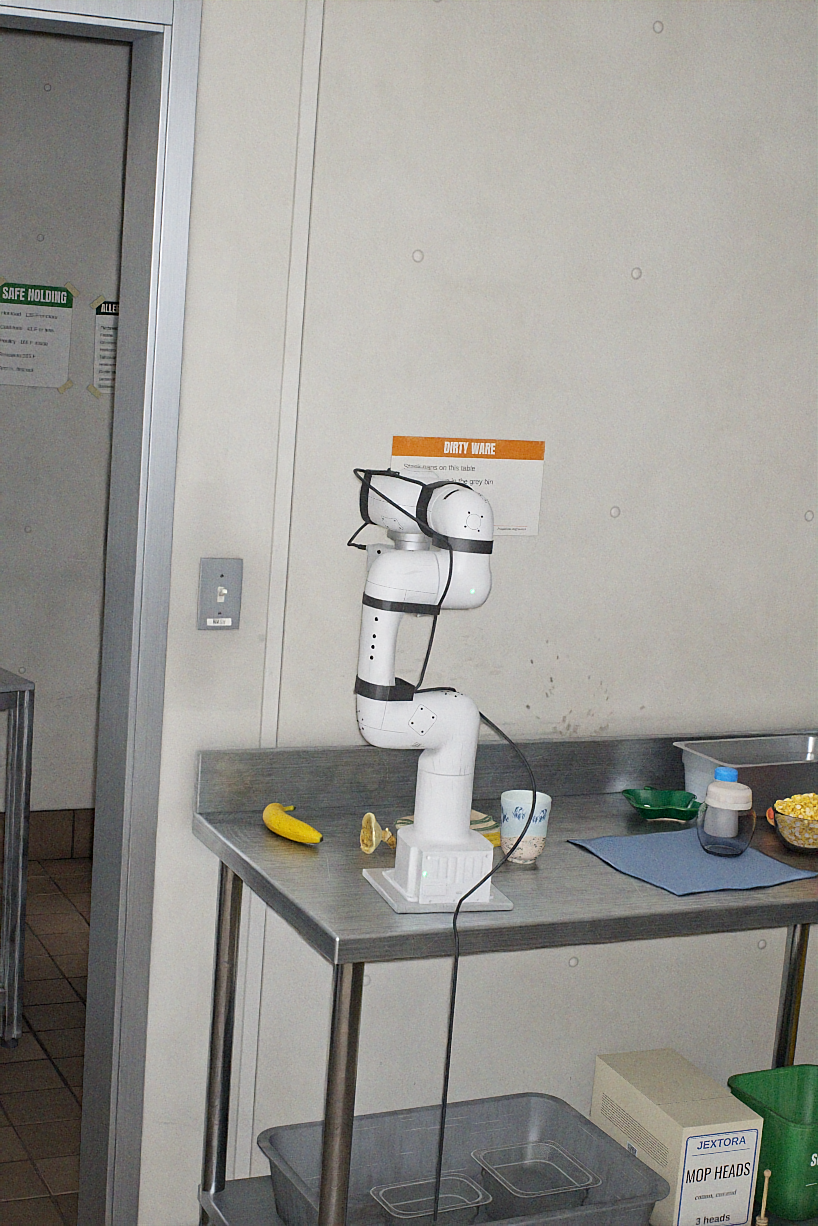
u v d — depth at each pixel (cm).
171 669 308.4
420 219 311.5
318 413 310.5
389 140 306.9
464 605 270.7
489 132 313.6
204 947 319.6
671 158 327.9
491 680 332.3
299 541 313.2
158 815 312.0
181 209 294.5
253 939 323.0
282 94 298.4
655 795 333.2
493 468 324.9
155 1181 323.8
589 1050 354.9
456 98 310.2
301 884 279.4
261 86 296.8
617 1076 328.9
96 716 569.5
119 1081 316.9
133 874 311.3
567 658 337.6
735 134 332.1
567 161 320.2
